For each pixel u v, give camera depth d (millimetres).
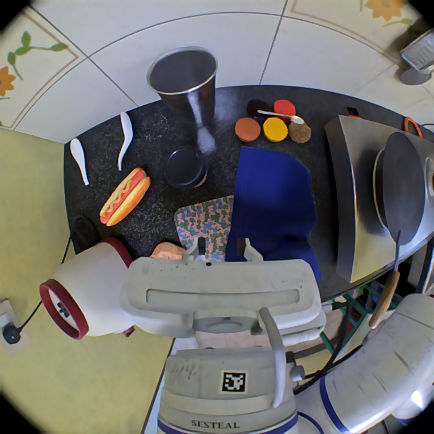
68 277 174
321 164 310
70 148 320
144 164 321
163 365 606
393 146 176
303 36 129
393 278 172
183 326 99
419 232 235
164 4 70
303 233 286
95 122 296
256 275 147
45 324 164
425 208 226
